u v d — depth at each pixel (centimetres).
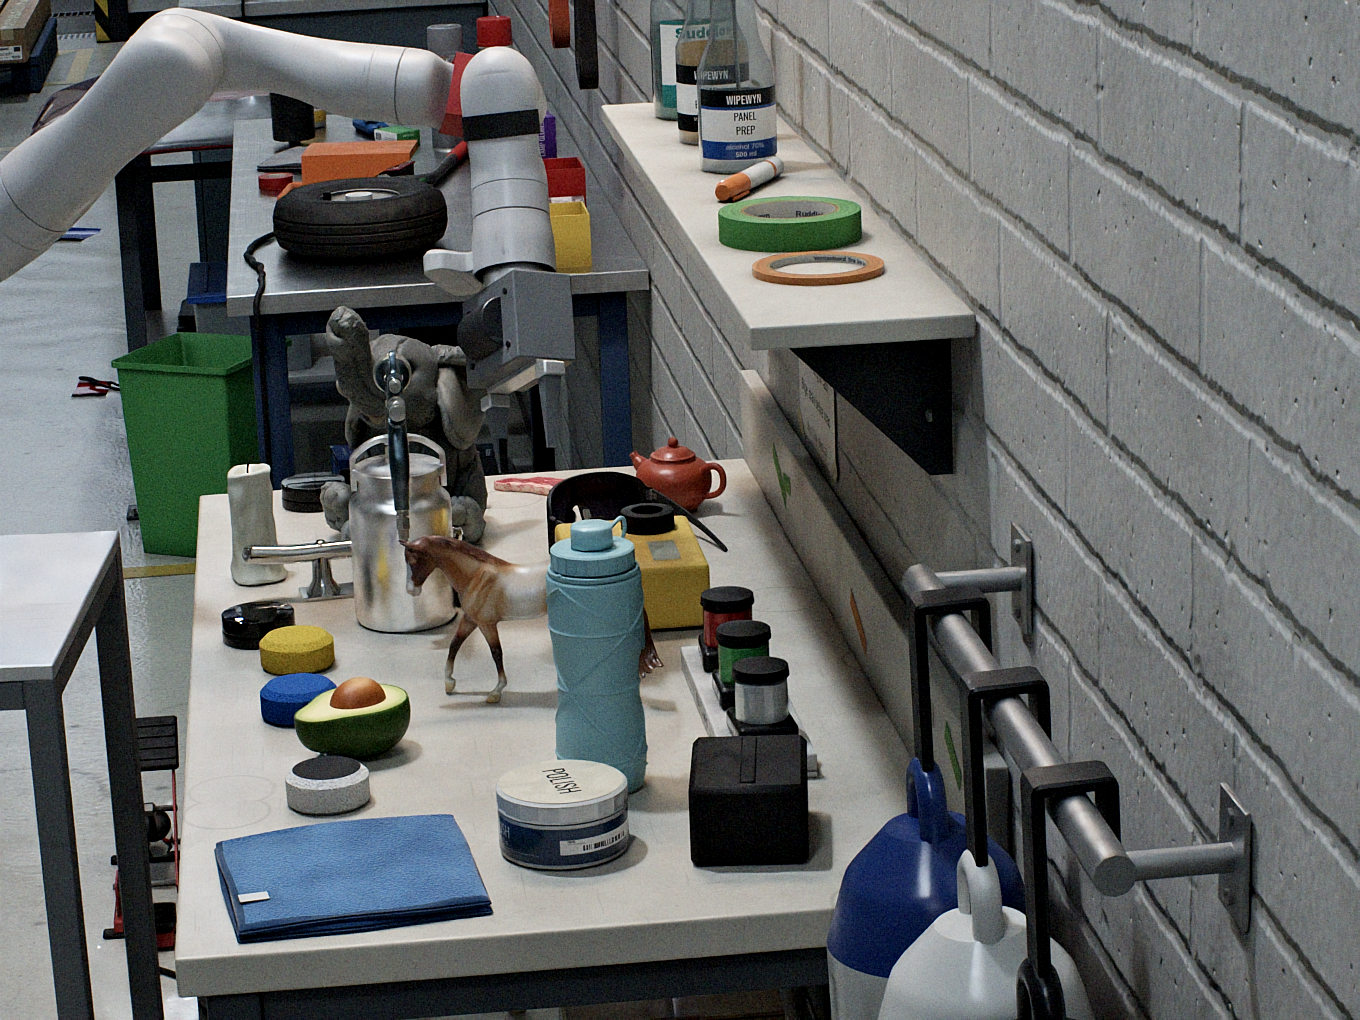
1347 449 157.6
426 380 331.9
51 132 304.8
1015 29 223.5
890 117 272.9
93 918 478.4
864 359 252.7
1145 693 200.7
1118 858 179.1
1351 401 156.5
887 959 223.3
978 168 239.2
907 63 263.6
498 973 241.6
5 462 734.0
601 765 258.1
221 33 304.1
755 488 354.5
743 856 251.2
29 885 491.5
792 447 331.5
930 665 264.7
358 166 512.0
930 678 261.8
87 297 903.4
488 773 273.4
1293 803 170.6
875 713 284.0
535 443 630.6
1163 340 190.7
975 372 245.6
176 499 652.9
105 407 780.0
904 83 265.5
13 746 551.7
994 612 244.7
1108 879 179.4
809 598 316.2
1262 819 176.6
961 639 216.4
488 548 336.5
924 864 223.6
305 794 264.7
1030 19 218.8
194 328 731.9
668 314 449.6
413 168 545.2
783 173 301.5
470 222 506.6
